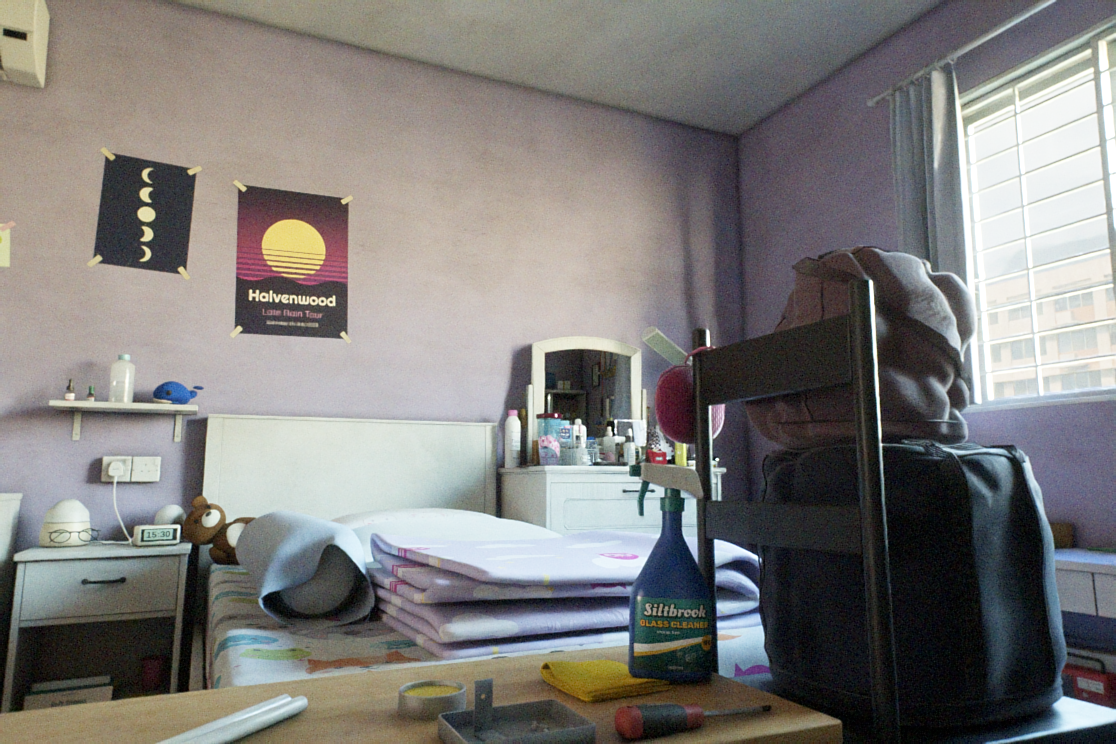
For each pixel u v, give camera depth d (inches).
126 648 103.48
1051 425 98.63
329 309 121.27
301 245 120.70
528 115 140.99
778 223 148.29
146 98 114.03
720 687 36.70
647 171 150.76
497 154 137.29
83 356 106.48
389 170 128.38
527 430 128.85
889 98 120.92
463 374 129.37
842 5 118.04
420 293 127.96
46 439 103.52
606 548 62.06
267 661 46.41
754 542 43.12
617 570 52.40
